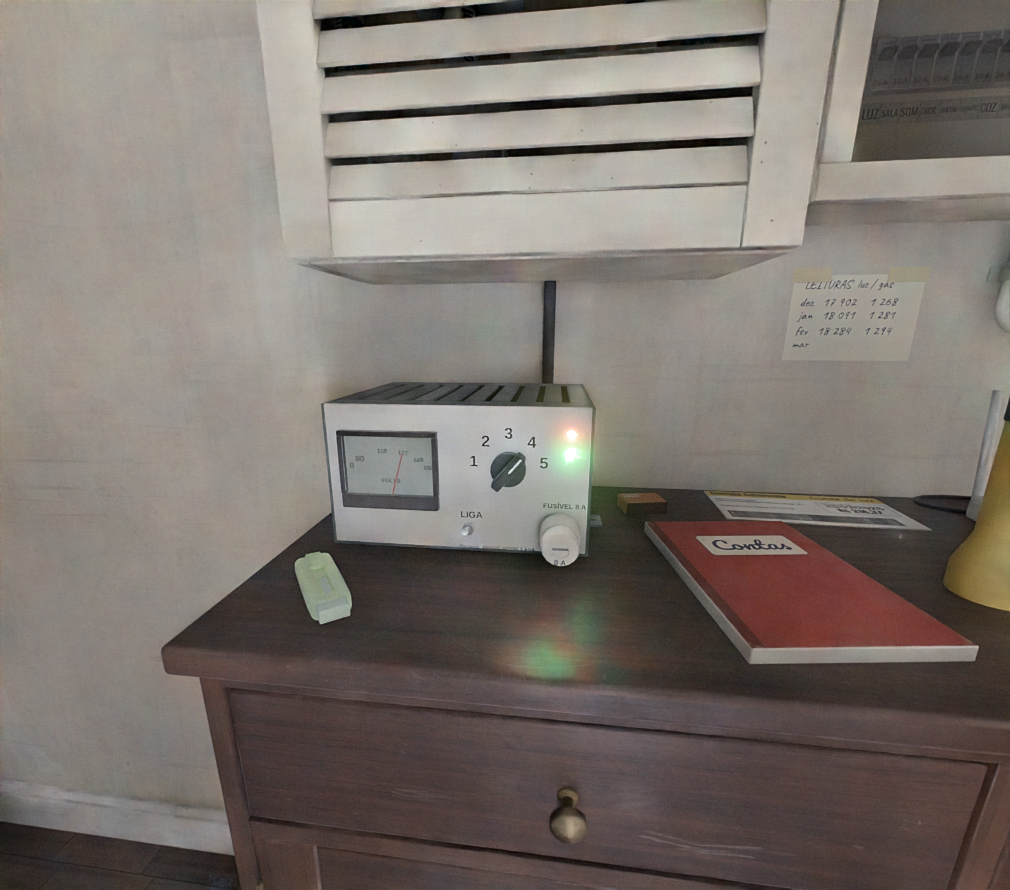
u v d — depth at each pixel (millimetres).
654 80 365
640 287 603
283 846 375
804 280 576
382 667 300
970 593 371
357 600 375
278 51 390
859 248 561
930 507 565
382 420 421
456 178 404
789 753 293
